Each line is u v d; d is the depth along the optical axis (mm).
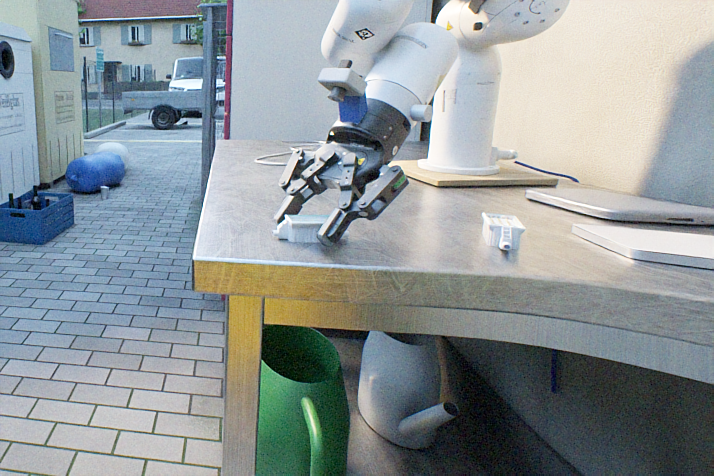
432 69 516
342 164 514
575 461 892
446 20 791
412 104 506
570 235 518
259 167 949
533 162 920
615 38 789
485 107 774
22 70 4060
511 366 990
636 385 775
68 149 5068
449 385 1211
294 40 1401
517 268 426
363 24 513
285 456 787
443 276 425
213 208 643
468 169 783
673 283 416
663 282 416
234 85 1457
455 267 430
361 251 475
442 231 533
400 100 504
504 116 1014
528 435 953
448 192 717
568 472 892
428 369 981
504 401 1021
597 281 408
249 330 506
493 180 750
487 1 686
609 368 801
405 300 435
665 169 716
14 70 3901
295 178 568
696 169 692
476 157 791
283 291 454
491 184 751
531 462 961
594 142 798
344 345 1401
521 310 419
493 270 422
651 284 410
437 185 751
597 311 410
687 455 753
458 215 595
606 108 785
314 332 958
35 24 4272
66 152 5031
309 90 1422
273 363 1043
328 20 1374
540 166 901
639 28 764
